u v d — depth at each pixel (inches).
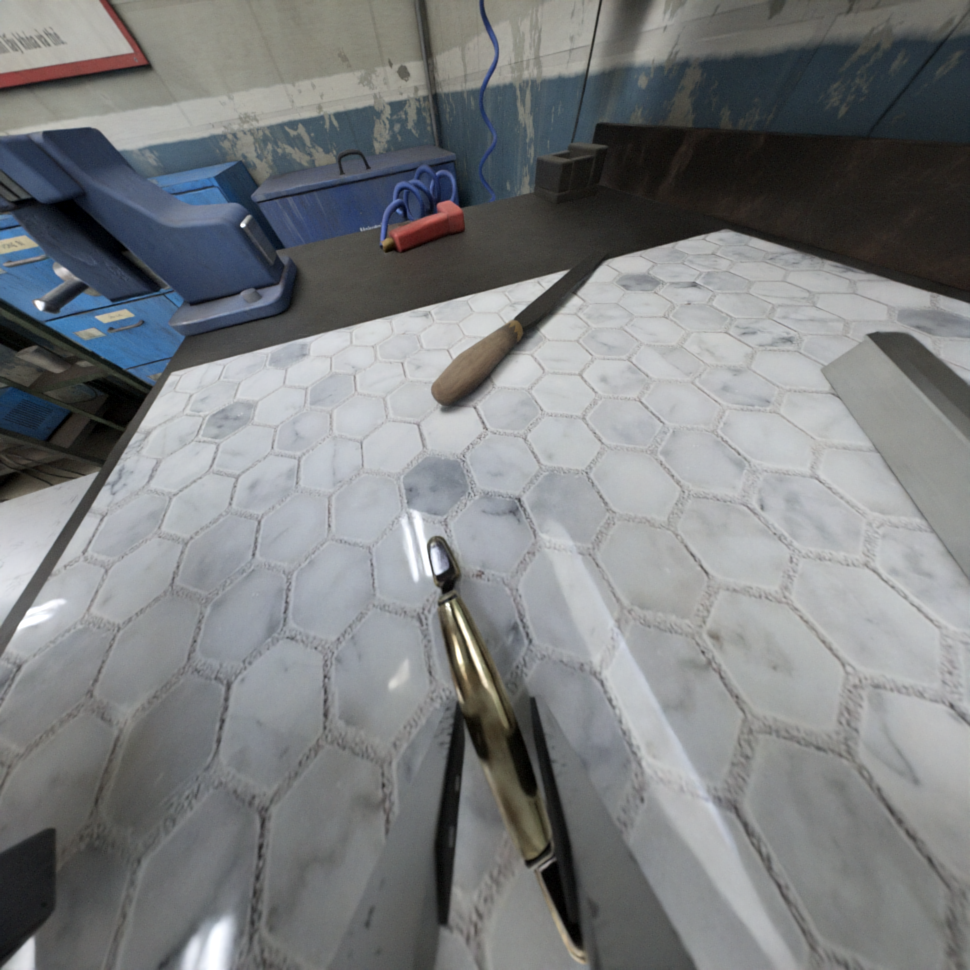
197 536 4.94
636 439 5.14
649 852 2.48
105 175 7.61
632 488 4.57
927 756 2.63
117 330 34.56
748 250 9.07
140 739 3.35
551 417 5.69
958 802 2.46
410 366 7.29
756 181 9.58
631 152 13.46
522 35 18.60
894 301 6.70
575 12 14.50
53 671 3.89
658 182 12.72
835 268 7.85
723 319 7.02
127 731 3.41
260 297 9.88
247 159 36.59
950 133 6.59
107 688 3.70
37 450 47.39
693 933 2.24
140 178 8.60
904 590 3.39
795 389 5.43
